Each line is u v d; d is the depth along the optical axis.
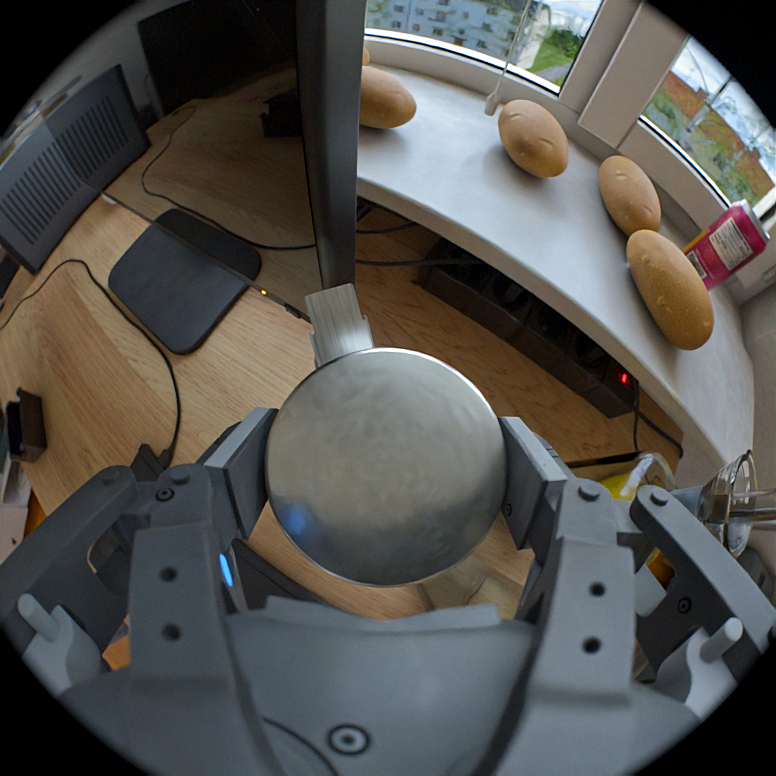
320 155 0.067
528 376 0.321
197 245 0.181
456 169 0.237
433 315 0.329
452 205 0.221
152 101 0.059
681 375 0.207
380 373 0.085
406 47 0.274
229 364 0.295
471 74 0.282
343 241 0.111
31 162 0.138
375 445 0.080
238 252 0.153
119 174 0.138
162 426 0.270
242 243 0.139
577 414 0.316
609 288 0.219
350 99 0.056
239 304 0.313
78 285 0.300
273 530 0.258
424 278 0.318
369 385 0.084
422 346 0.318
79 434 0.250
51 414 0.247
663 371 0.204
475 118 0.276
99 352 0.280
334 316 0.096
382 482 0.078
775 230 0.122
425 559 0.073
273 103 0.053
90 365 0.274
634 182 0.195
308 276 0.133
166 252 0.311
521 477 0.073
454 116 0.271
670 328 0.188
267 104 0.054
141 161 0.107
